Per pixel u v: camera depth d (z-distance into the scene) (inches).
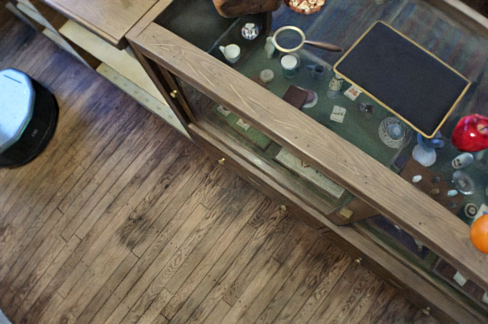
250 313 55.15
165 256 59.04
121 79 63.88
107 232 61.32
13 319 59.36
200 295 56.76
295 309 54.50
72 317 58.25
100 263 60.07
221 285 56.77
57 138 67.47
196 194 61.10
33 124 59.96
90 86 69.55
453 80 22.89
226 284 56.71
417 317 51.81
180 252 58.90
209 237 58.95
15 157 61.51
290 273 55.96
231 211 59.60
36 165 66.59
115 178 63.70
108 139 65.89
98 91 68.97
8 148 58.04
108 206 62.51
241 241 58.15
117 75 64.24
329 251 56.08
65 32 51.10
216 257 57.98
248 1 24.50
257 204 59.37
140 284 58.35
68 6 29.53
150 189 62.34
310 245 56.67
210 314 55.83
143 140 64.92
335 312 53.65
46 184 65.24
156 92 46.06
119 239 60.74
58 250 61.61
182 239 59.41
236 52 37.04
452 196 30.79
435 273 38.39
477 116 19.68
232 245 58.16
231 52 37.18
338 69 24.18
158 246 59.61
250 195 59.90
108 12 28.60
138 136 65.25
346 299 53.93
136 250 59.89
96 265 60.07
